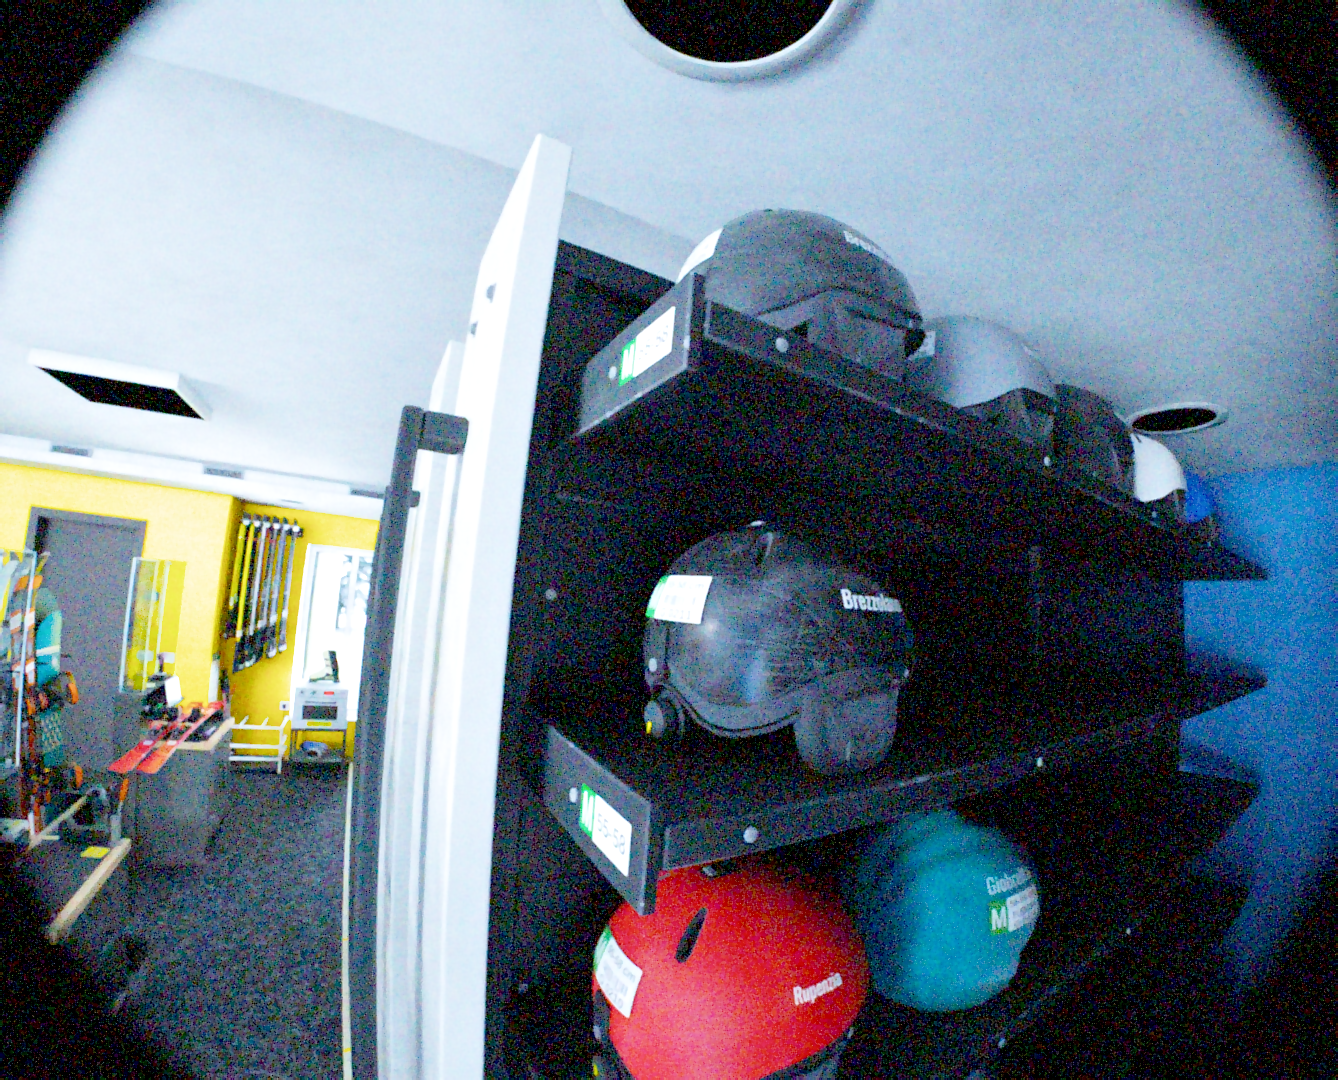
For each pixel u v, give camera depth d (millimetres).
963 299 868
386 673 453
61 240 993
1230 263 644
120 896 1592
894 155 588
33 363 1600
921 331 491
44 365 1622
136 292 1261
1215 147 471
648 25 453
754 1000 360
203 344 1620
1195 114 441
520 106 559
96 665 3748
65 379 1775
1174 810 1095
